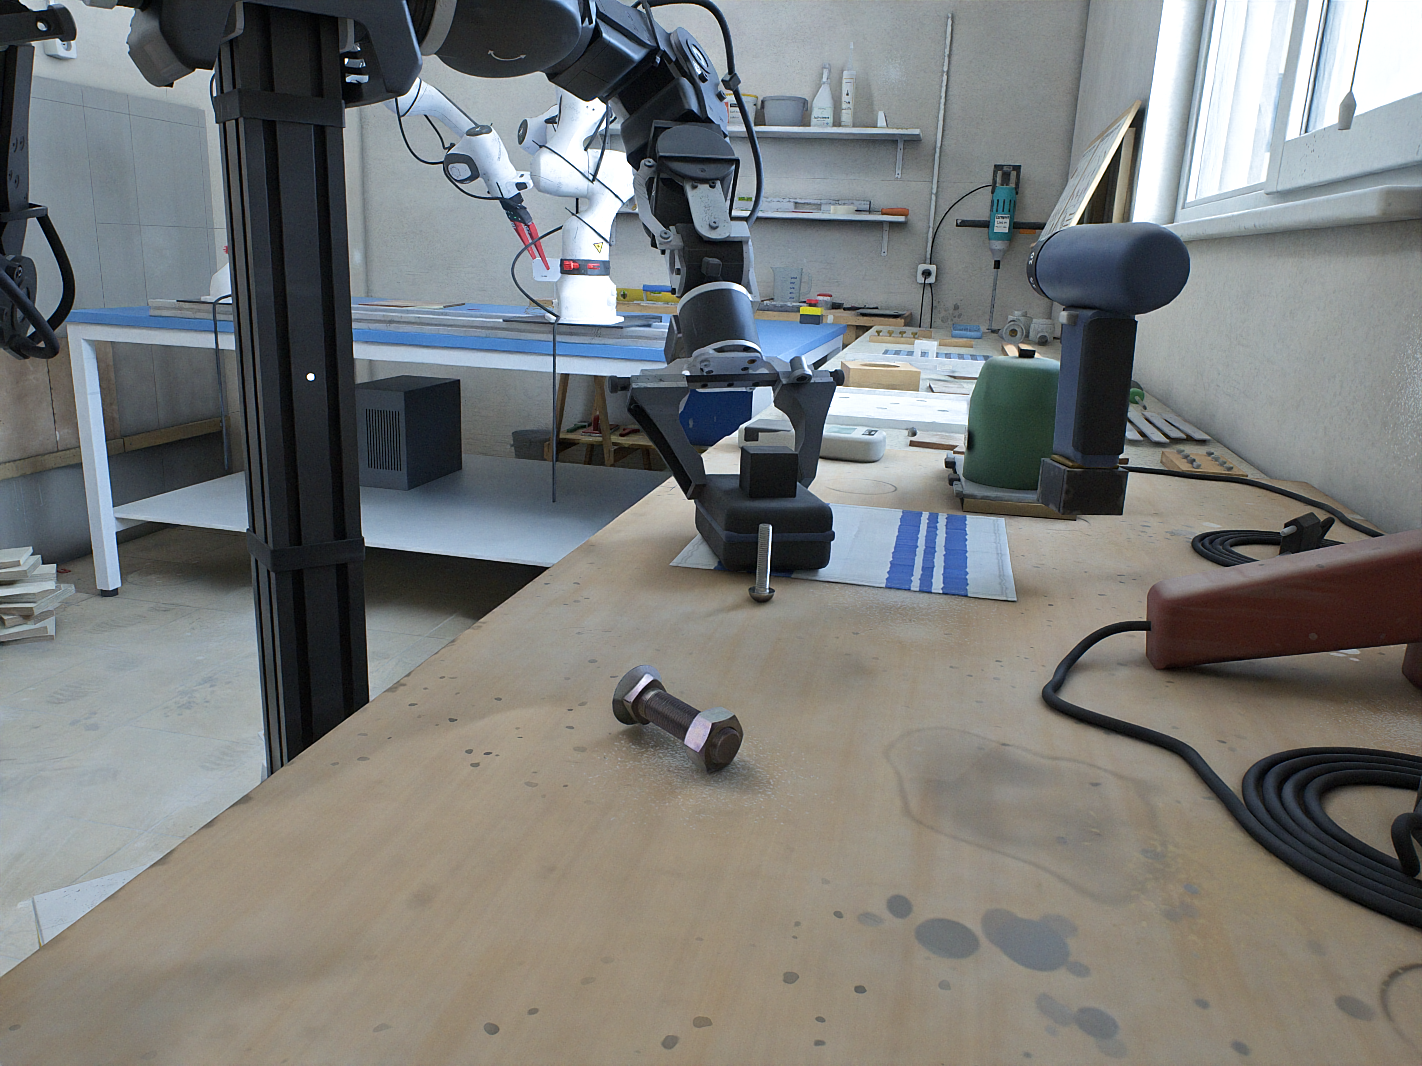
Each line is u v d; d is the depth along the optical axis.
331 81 0.659
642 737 0.445
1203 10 2.247
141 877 0.335
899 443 1.303
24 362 3.004
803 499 0.684
